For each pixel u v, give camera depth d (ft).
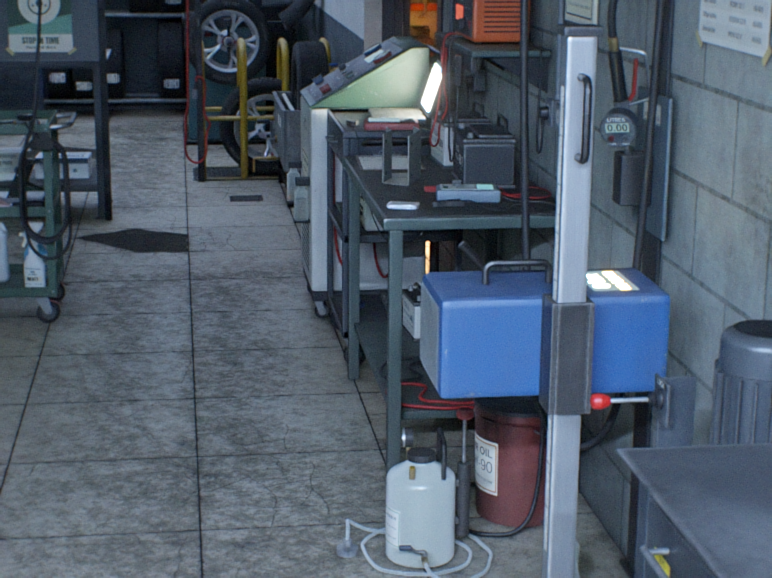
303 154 21.979
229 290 23.064
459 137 16.318
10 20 26.951
